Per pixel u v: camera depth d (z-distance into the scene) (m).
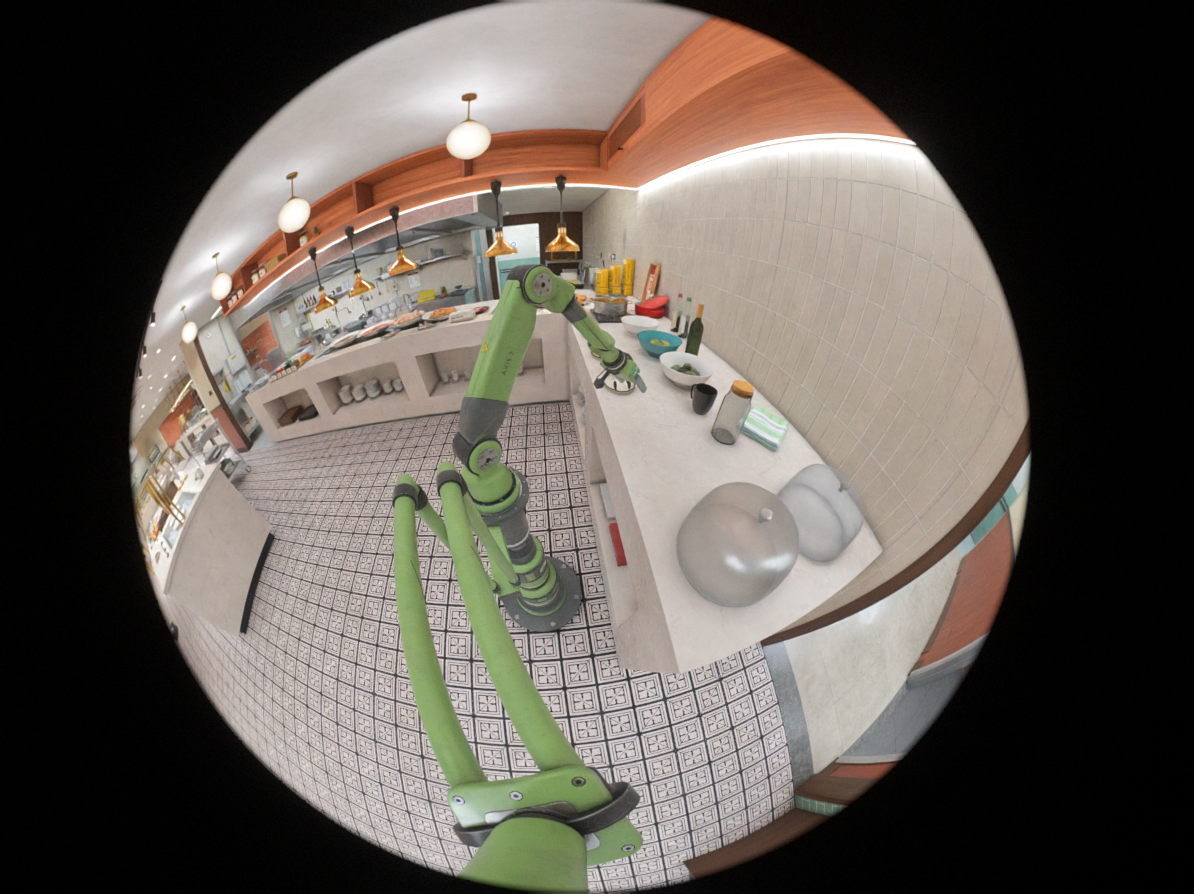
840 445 0.615
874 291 0.349
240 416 2.048
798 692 0.627
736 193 0.743
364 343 1.840
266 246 0.762
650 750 0.592
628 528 0.662
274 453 1.973
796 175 0.390
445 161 1.136
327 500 1.562
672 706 0.757
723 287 1.123
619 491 0.738
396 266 1.546
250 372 2.212
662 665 0.406
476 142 0.631
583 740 0.657
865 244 0.302
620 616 0.942
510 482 0.553
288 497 1.514
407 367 1.989
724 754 0.492
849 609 0.470
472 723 0.677
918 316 0.223
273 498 1.467
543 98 0.558
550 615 1.103
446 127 0.668
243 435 1.870
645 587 0.530
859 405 0.519
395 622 1.003
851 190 0.226
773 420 0.845
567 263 5.392
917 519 0.287
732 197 0.782
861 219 0.262
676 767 0.495
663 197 1.388
